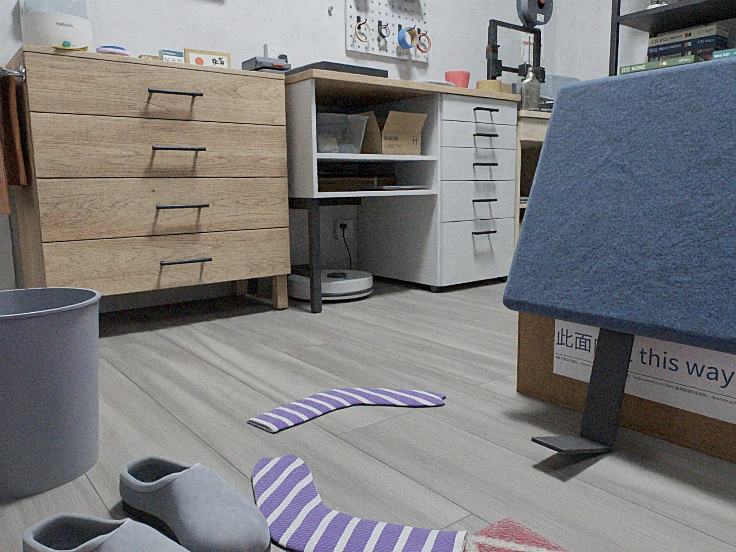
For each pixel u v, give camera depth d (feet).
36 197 5.157
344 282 7.173
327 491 2.801
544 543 2.346
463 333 5.695
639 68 8.975
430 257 7.778
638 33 10.211
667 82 3.228
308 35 8.142
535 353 3.934
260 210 6.436
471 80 10.188
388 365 4.725
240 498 2.429
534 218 3.658
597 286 3.222
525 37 10.927
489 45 9.235
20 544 2.416
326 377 4.452
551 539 2.402
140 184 5.628
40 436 2.777
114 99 5.403
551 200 3.598
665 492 2.752
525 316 3.968
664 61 8.682
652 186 3.136
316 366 4.724
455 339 5.481
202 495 2.380
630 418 3.446
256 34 7.672
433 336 5.598
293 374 4.533
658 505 2.643
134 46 6.775
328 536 2.390
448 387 4.200
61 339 2.777
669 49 9.319
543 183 3.677
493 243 8.229
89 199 5.367
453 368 4.627
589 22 10.897
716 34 8.801
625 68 9.141
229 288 7.794
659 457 3.099
